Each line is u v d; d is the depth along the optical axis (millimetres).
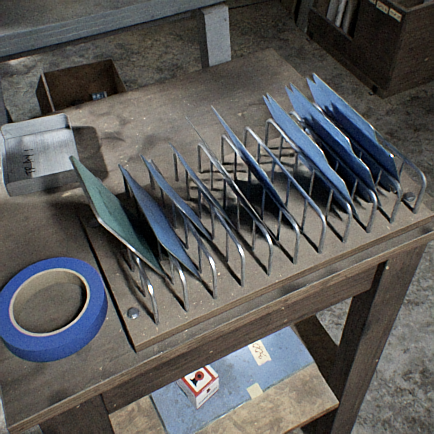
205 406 1011
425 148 1947
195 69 2317
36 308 613
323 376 1052
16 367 567
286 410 1010
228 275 617
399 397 1347
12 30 799
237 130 815
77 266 619
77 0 858
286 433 995
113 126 826
